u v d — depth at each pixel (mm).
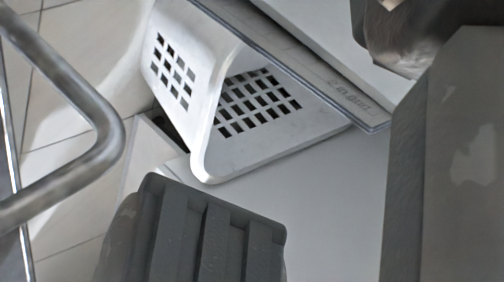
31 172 2276
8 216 1138
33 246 2429
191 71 2293
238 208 112
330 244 2223
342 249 2219
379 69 1840
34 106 2164
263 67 2629
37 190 1157
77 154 2345
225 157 2300
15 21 1328
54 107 2206
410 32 50
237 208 112
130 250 102
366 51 1873
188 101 2174
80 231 2517
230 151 2316
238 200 2261
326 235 2240
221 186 2282
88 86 1263
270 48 1877
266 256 108
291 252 2179
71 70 1279
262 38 1898
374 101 1805
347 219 2293
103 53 2211
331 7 1958
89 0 2094
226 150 2314
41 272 2508
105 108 1240
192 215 109
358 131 2536
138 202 108
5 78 1641
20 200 1147
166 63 2330
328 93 1799
